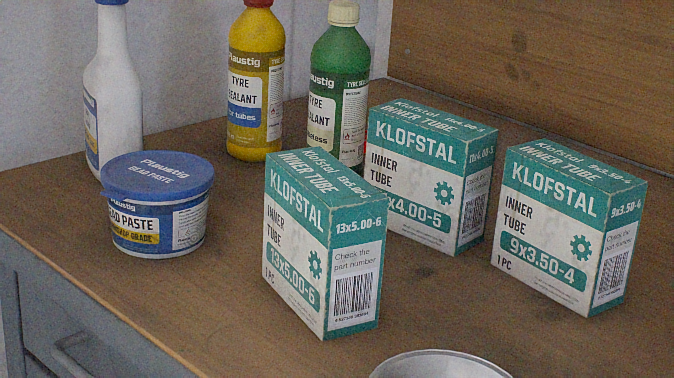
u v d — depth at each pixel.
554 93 1.311
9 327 1.127
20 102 1.141
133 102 1.044
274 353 0.792
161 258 0.927
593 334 0.850
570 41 1.273
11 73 1.121
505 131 1.324
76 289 0.875
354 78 1.057
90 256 0.924
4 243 0.968
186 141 1.215
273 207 0.863
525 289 0.918
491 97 1.390
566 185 0.862
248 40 1.102
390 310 0.867
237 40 1.108
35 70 1.142
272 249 0.878
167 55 1.273
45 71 1.152
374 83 1.487
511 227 0.928
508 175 0.917
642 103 1.219
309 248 0.808
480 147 0.941
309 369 0.775
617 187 0.839
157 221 0.906
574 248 0.870
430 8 1.430
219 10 1.310
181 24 1.273
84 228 0.977
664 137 1.209
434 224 0.975
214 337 0.809
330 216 0.766
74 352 1.018
